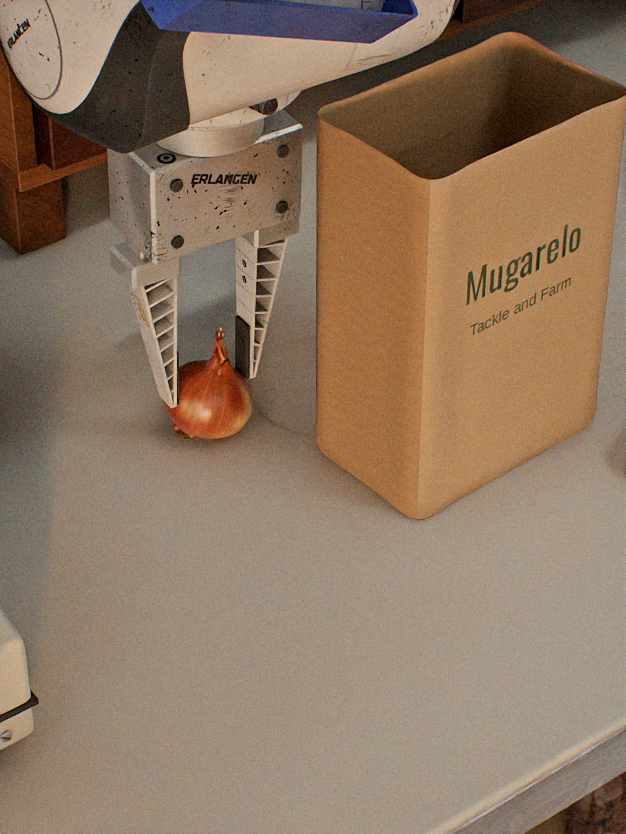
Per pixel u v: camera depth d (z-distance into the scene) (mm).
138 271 934
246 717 877
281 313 1114
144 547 963
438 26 788
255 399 1053
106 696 887
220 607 931
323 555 959
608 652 908
